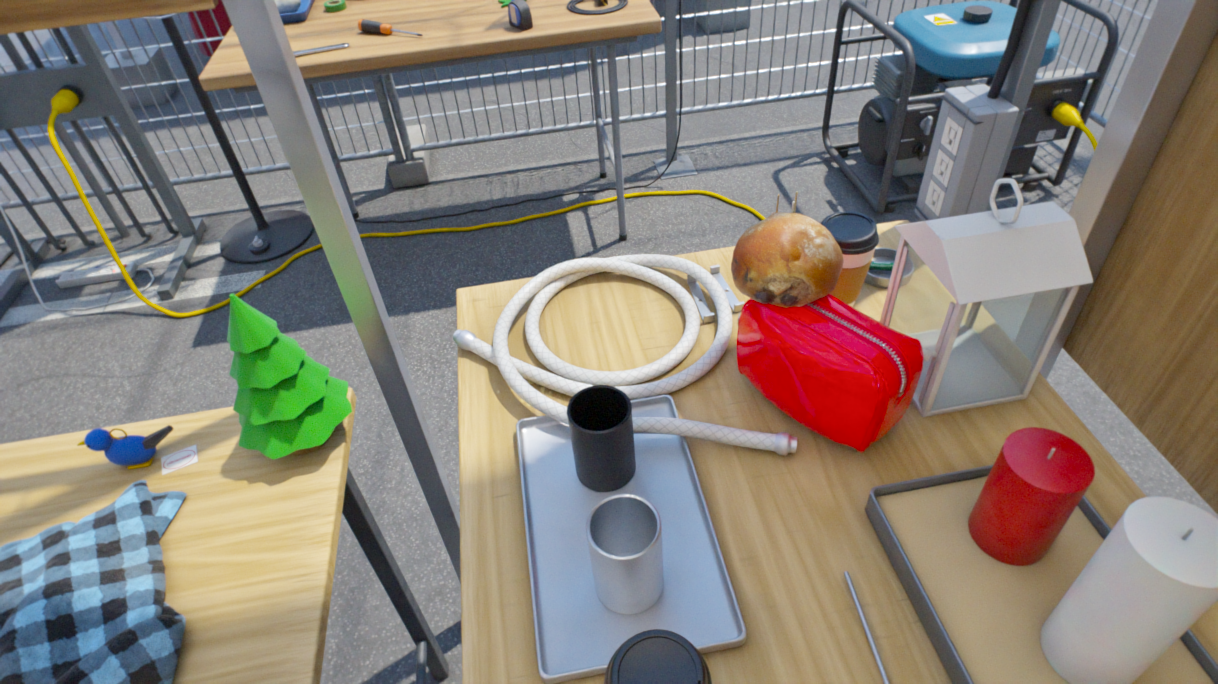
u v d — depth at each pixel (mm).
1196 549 409
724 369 775
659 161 2829
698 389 756
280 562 762
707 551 614
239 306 751
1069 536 583
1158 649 446
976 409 712
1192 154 642
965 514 604
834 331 630
